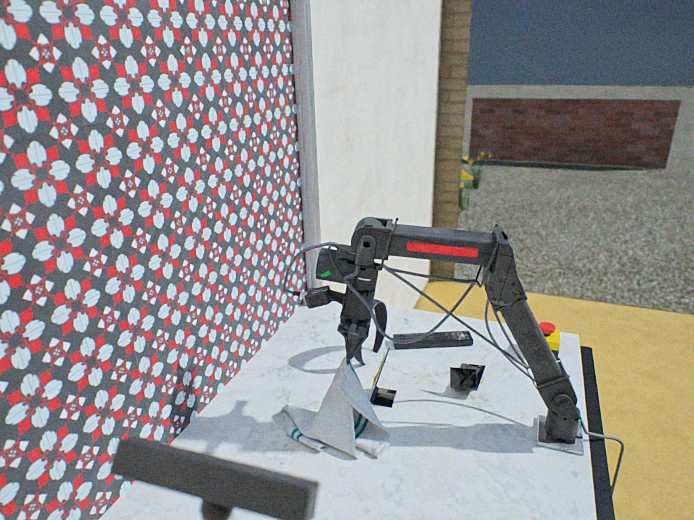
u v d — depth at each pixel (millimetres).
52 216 710
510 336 1370
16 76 638
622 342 2935
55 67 687
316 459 977
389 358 1287
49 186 700
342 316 943
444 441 1013
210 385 1137
